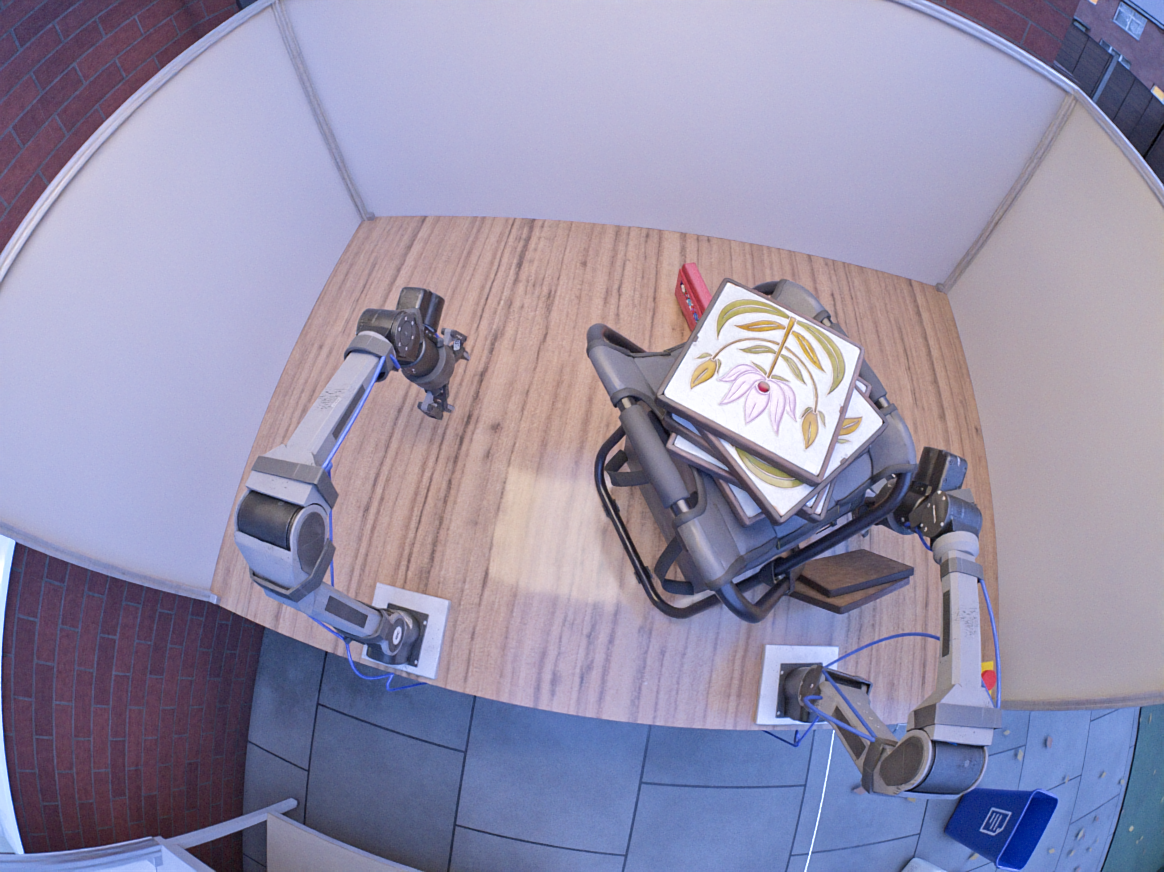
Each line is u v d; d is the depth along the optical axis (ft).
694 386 1.351
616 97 2.619
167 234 1.810
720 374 1.368
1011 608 2.177
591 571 2.554
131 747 2.382
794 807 4.050
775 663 2.257
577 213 3.610
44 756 1.261
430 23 2.174
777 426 1.297
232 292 2.464
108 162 1.244
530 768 4.396
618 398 1.470
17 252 0.844
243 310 2.604
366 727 4.524
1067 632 1.614
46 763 1.247
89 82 1.480
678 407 1.323
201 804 3.092
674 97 2.554
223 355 2.486
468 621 2.436
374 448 2.873
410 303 1.962
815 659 2.251
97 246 1.351
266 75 2.110
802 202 3.098
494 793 4.251
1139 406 1.343
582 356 3.131
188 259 2.021
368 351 1.653
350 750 4.380
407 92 2.662
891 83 2.046
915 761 0.914
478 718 4.641
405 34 2.237
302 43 2.199
